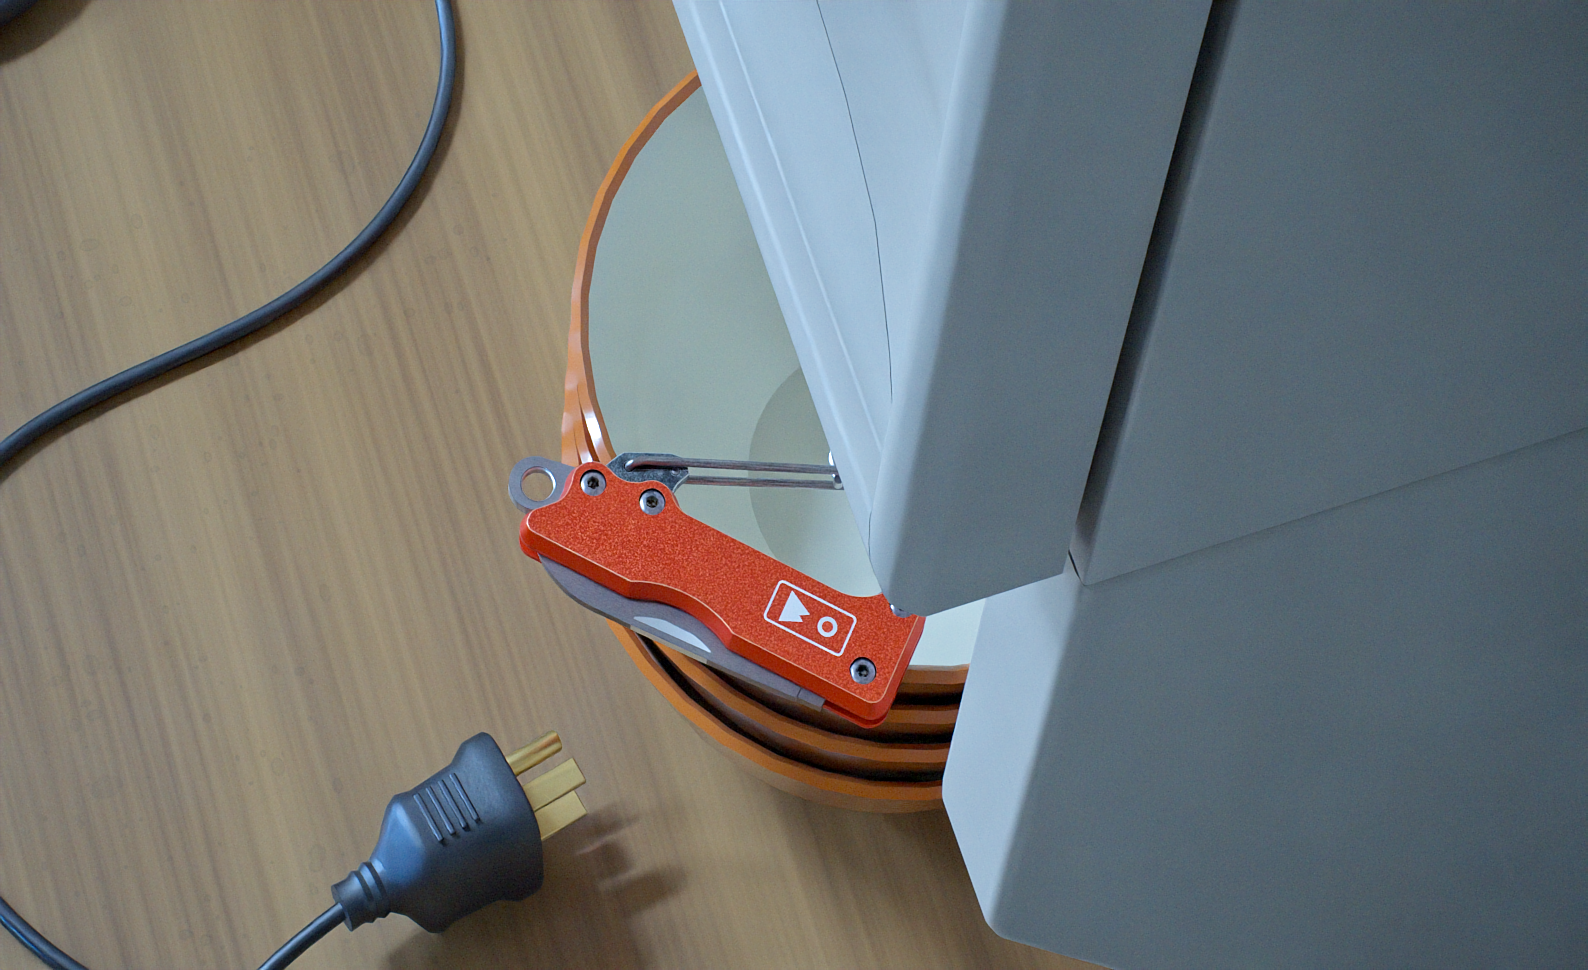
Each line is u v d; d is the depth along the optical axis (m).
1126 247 0.420
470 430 1.051
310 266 1.067
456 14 1.102
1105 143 0.403
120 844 0.998
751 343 0.996
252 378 1.052
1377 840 0.563
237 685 1.017
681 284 0.983
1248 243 0.425
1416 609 0.509
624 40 1.103
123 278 1.061
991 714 0.518
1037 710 0.499
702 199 0.981
